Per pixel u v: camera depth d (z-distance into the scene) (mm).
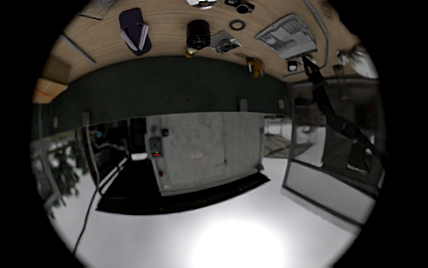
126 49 230
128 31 139
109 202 1289
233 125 2046
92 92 257
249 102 558
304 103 215
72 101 193
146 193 1947
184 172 1740
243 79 525
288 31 143
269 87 607
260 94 582
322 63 222
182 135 1644
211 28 226
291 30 131
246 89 540
